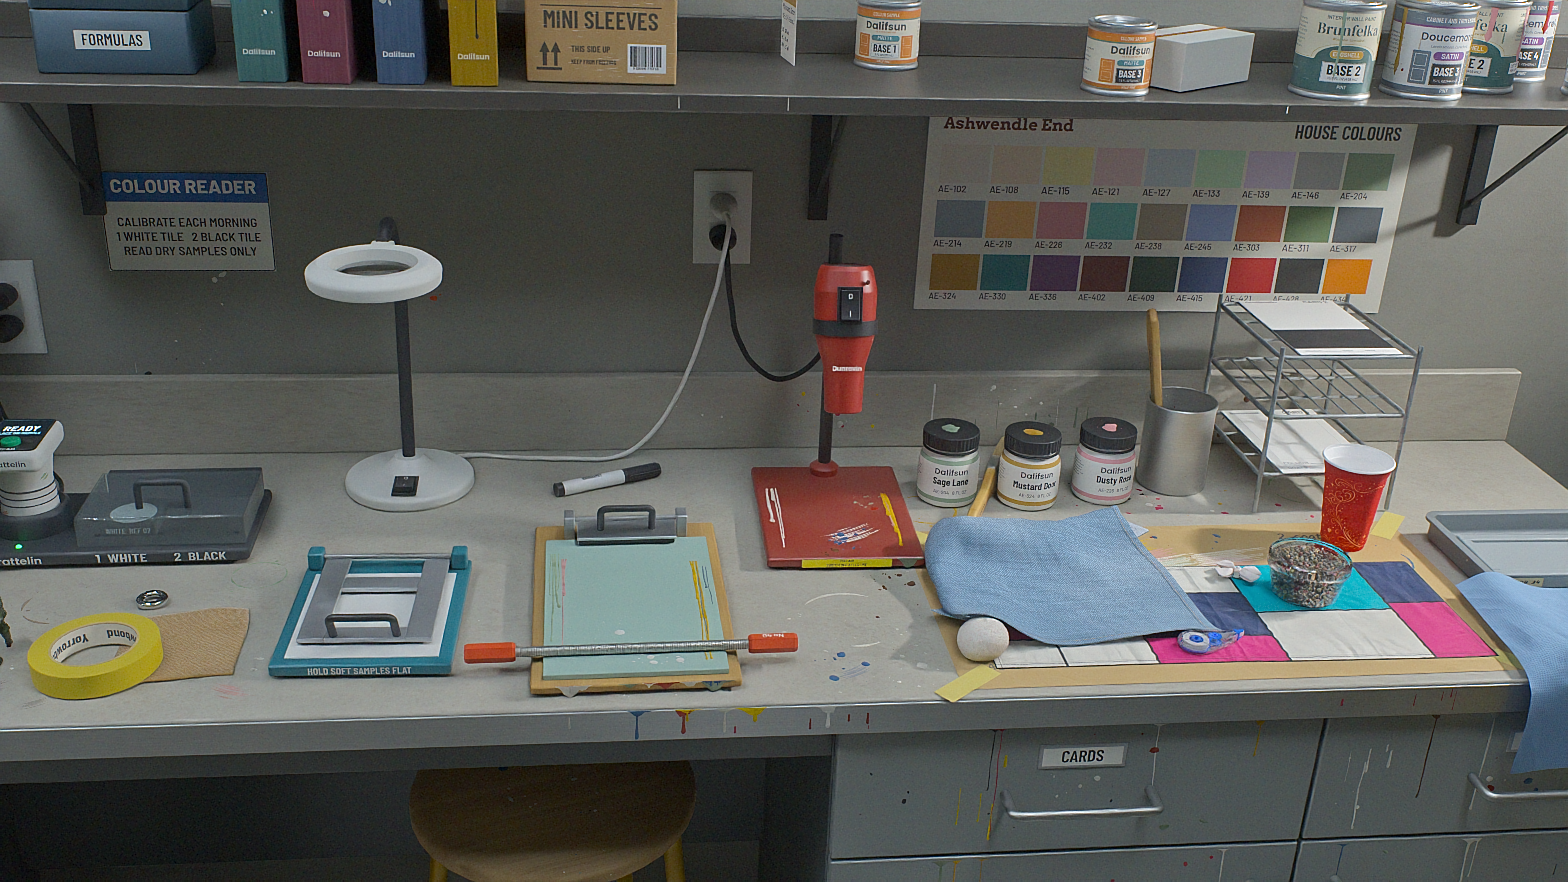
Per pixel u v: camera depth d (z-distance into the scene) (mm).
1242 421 2005
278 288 1868
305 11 1521
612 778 1769
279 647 1499
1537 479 2014
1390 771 1610
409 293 1539
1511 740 1609
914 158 1892
